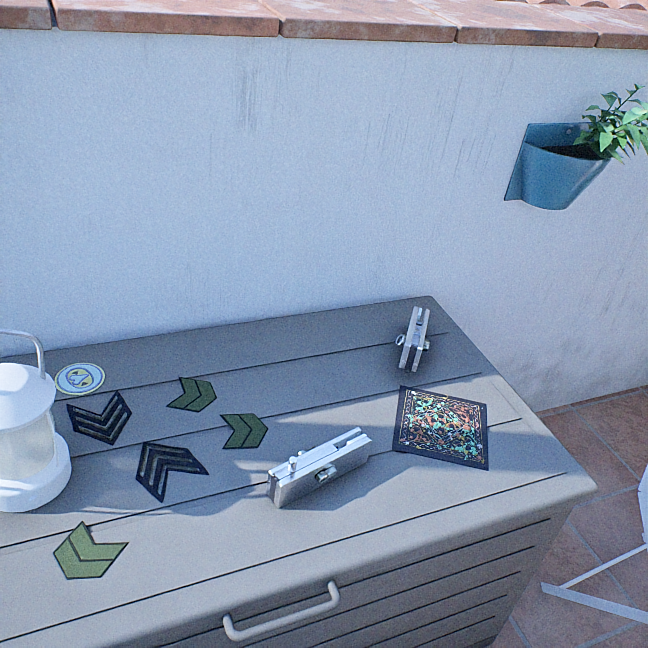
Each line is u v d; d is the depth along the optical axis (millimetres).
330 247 1227
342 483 936
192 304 1182
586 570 1507
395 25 984
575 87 1223
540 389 1856
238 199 1085
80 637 719
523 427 1080
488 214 1340
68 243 1014
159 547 816
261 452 962
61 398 996
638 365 2000
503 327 1602
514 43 1087
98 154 947
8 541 796
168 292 1145
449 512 923
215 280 1169
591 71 1215
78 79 874
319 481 892
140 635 734
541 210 1395
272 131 1034
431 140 1167
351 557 844
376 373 1141
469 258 1399
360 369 1144
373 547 861
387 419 1053
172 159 996
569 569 1503
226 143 1015
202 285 1165
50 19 802
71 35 839
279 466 881
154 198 1024
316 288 1278
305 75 998
